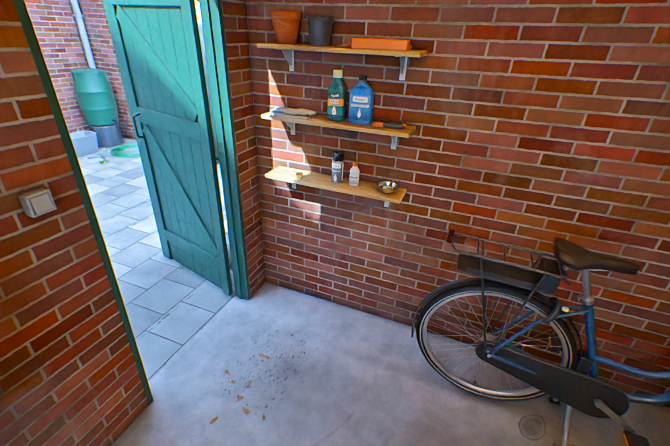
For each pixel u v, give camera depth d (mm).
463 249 1991
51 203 1156
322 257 2408
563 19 1417
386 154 1925
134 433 1710
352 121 1799
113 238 3210
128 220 3507
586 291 1455
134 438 1690
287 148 2146
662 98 1409
